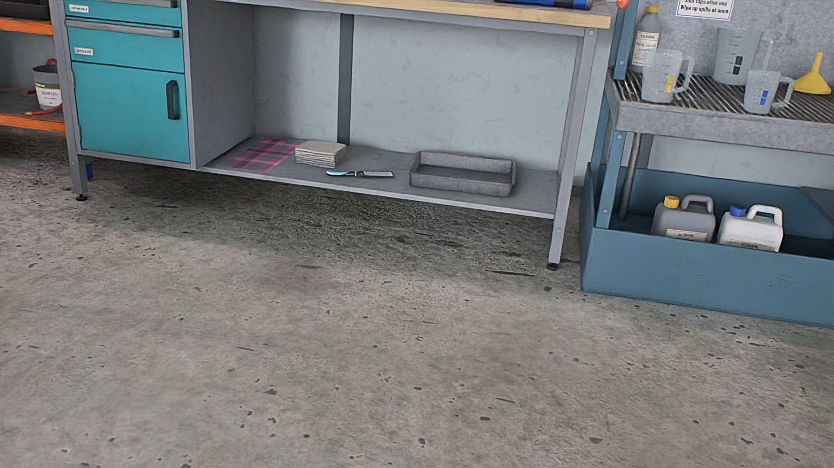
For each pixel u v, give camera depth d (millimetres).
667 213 2485
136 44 2579
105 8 2550
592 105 3023
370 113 3226
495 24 2317
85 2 2556
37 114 3066
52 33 2866
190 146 2695
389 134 3246
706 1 2720
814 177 2960
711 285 2366
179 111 2648
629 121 2215
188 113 2644
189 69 2577
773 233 2414
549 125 3090
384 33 3076
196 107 2661
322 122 3287
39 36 3397
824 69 2730
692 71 2826
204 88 2702
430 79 3114
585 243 2557
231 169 2830
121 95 2669
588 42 2283
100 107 2705
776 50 2739
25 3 3097
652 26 2640
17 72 3494
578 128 2393
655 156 3053
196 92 2645
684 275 2371
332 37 3127
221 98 2855
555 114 3067
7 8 2919
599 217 2364
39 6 2882
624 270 2405
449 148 3217
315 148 2960
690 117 2176
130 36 2572
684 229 2492
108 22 2568
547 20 2243
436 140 3214
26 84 3510
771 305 2353
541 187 2901
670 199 2499
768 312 2364
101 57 2626
